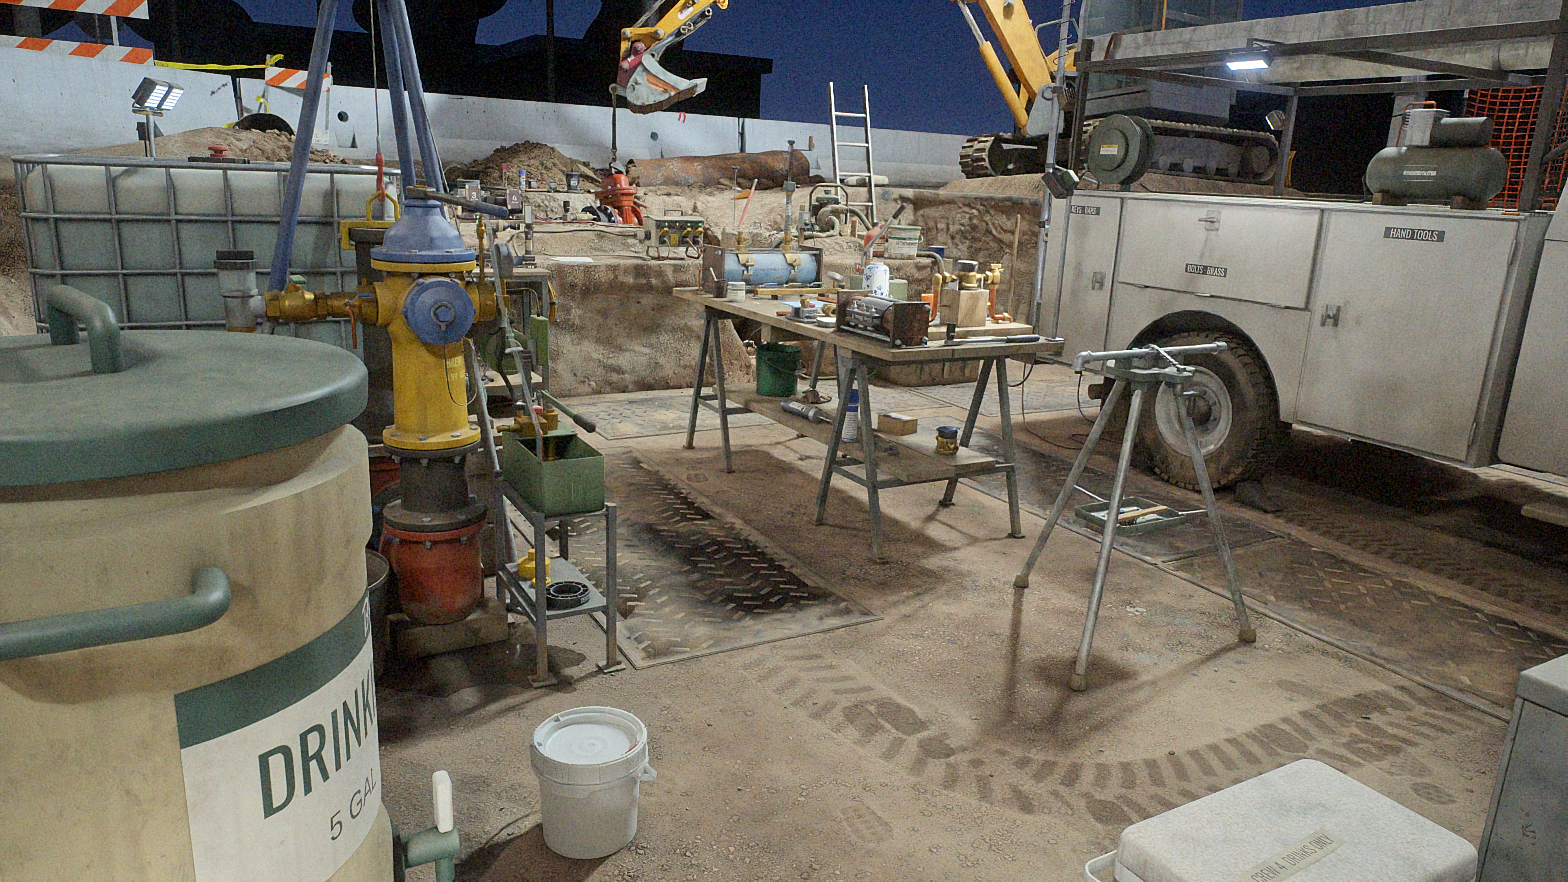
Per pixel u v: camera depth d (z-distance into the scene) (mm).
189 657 572
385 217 3825
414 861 816
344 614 673
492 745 2691
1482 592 4039
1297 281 4567
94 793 560
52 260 3379
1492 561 4397
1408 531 4742
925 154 16072
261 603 593
